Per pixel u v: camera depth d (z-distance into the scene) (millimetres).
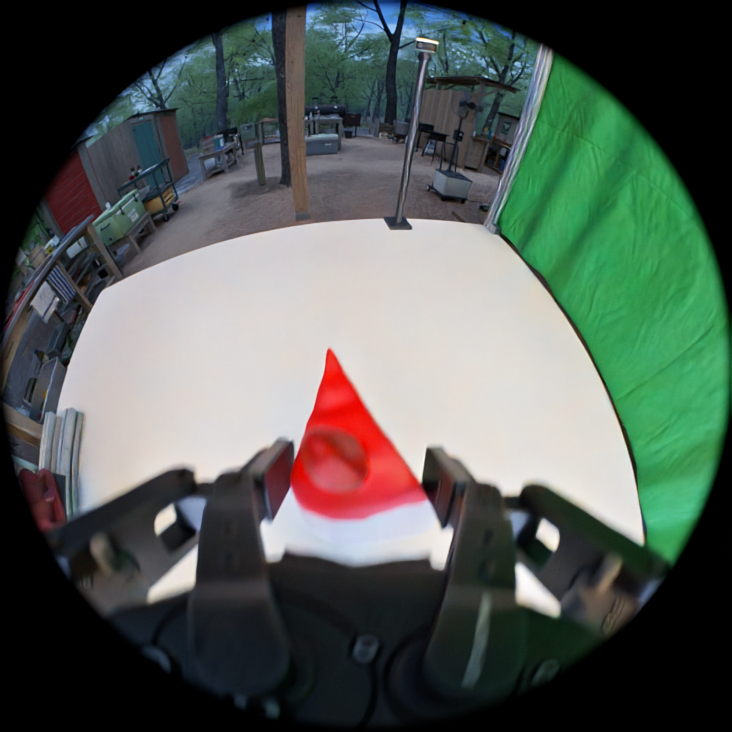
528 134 320
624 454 282
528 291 478
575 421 319
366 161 3447
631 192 172
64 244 590
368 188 2578
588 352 878
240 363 335
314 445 68
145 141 1814
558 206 375
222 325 368
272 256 467
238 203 2328
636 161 119
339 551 224
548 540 221
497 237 600
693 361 134
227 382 318
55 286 587
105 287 1266
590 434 306
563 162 295
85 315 1101
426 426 308
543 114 251
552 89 169
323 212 2133
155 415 278
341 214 2119
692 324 129
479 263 507
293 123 1172
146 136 1762
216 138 2847
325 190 2485
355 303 406
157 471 238
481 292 452
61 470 149
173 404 291
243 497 52
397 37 2575
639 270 231
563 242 420
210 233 1947
